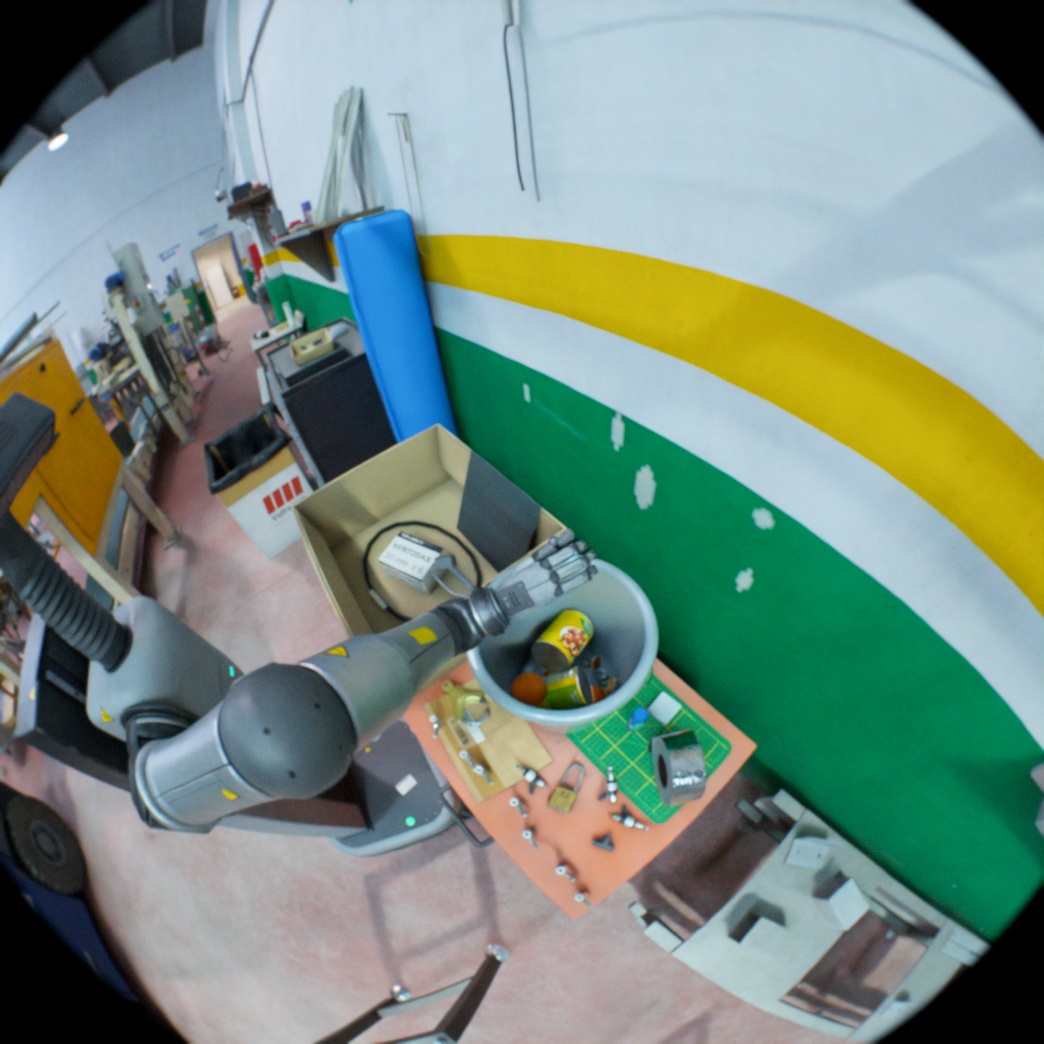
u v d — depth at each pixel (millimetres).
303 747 168
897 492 347
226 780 161
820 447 422
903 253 208
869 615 447
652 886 807
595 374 711
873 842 540
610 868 503
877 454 354
